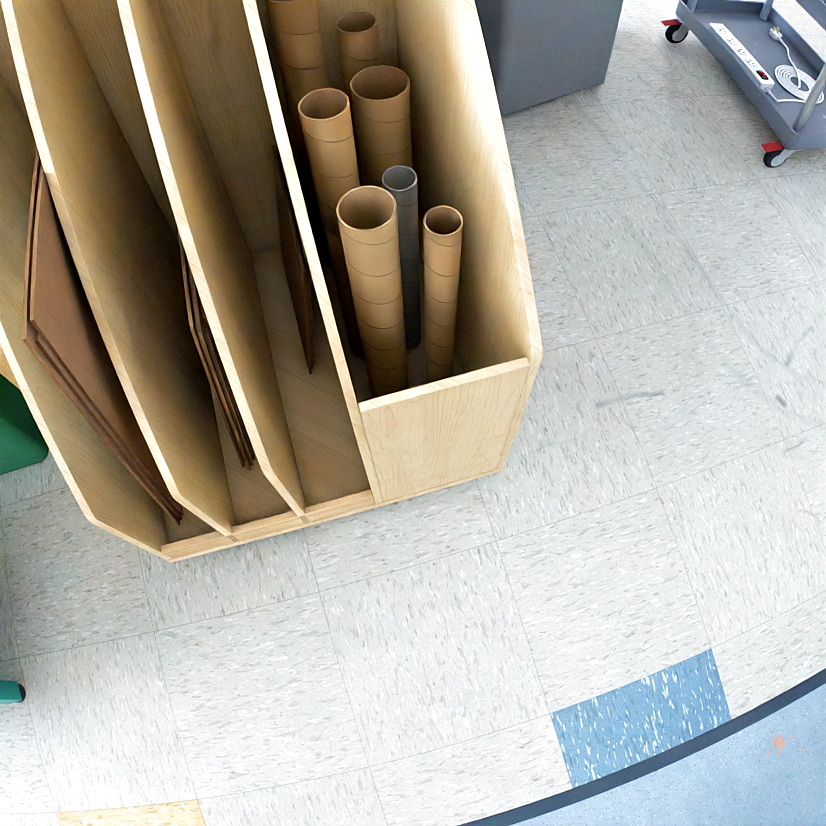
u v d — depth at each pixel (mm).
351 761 967
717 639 1011
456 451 926
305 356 1150
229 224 986
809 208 1338
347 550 1093
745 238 1302
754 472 1114
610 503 1106
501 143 602
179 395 903
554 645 1025
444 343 921
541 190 1350
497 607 1051
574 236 1304
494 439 925
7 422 996
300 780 956
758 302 1242
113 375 764
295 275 998
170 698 1006
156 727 987
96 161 710
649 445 1140
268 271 1225
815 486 1098
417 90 840
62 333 573
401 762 964
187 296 689
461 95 652
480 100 598
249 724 990
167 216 1067
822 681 963
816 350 1200
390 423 758
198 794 945
